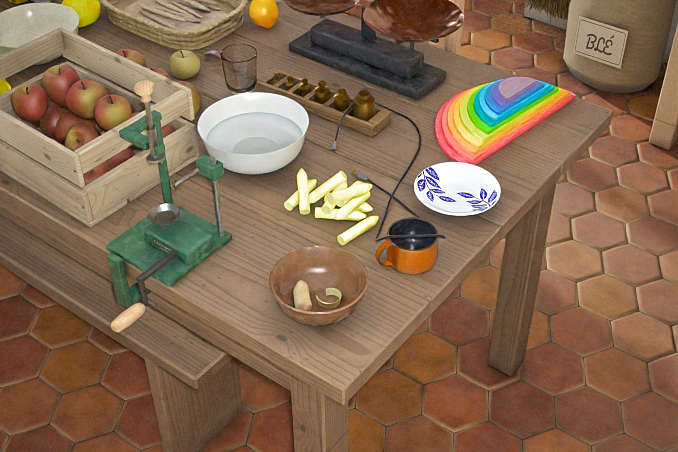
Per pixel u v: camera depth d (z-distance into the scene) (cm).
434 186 166.4
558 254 268.0
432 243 154.3
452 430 221.5
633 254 267.9
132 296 159.4
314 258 147.7
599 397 228.3
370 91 192.7
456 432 222.0
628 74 324.8
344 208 158.2
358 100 179.7
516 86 177.3
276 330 141.8
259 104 177.7
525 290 213.9
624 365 236.1
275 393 229.8
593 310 251.1
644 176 295.8
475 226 160.1
